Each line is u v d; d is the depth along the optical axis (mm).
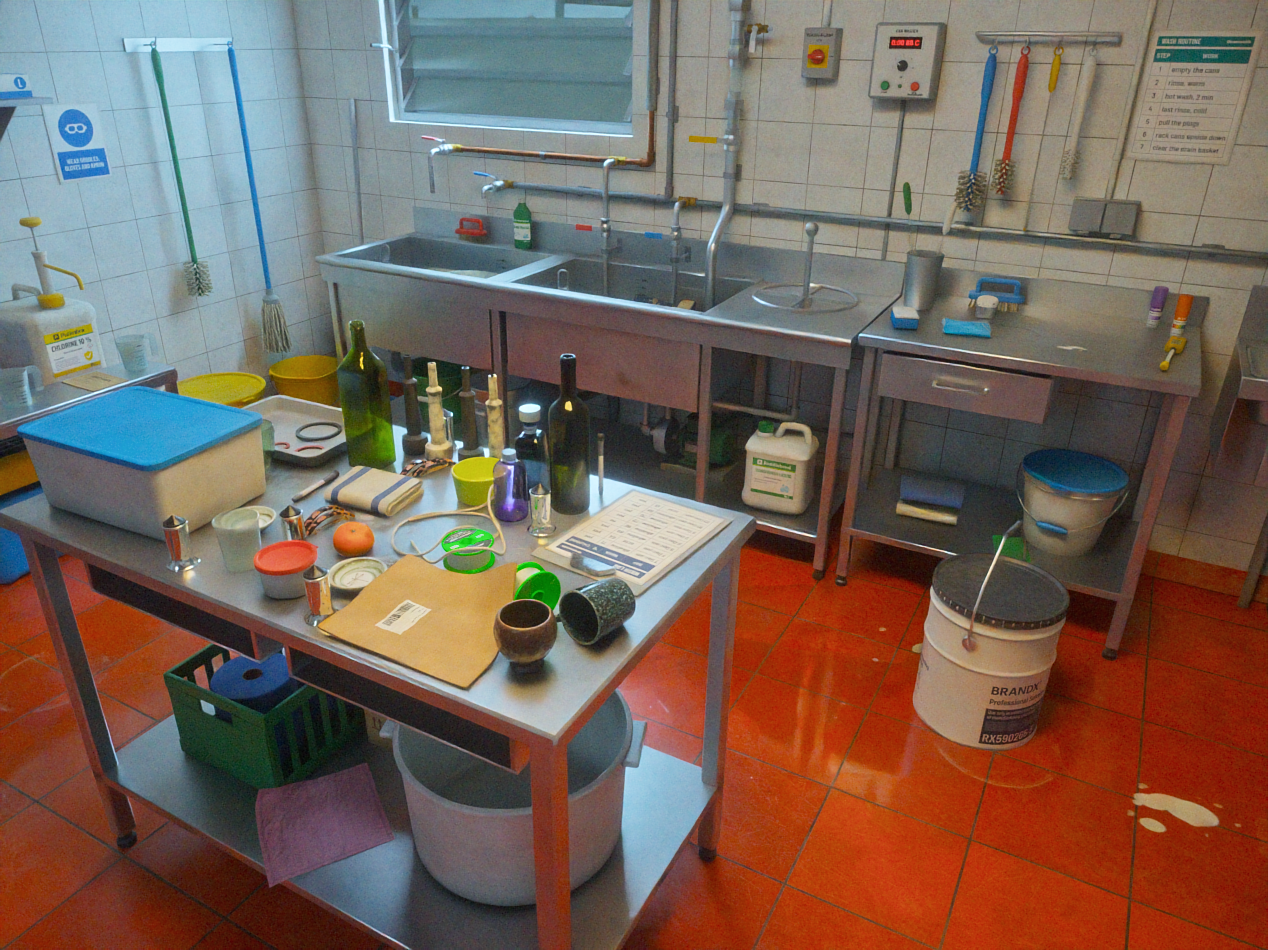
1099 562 2831
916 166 3059
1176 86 2639
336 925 1926
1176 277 2817
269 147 4115
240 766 1955
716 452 3434
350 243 4419
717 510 1759
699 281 3489
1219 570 3068
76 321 3180
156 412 1769
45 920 1933
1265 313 2727
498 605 1382
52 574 1803
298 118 4218
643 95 3428
